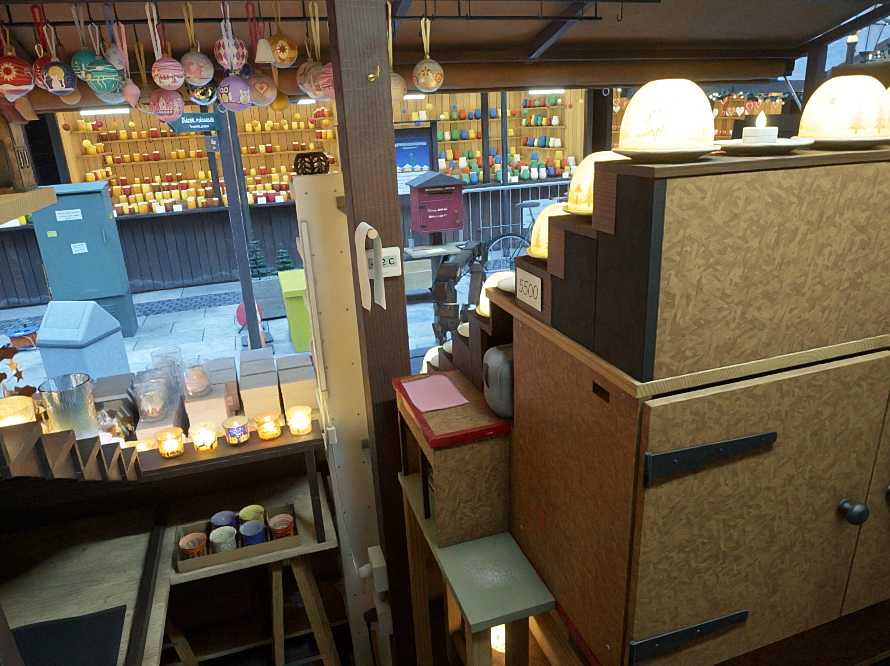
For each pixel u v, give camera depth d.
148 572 1.472
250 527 1.600
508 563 1.100
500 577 1.067
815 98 0.738
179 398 1.982
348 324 1.592
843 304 0.756
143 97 1.593
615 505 0.784
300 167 1.521
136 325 6.026
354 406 1.668
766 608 0.869
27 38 1.898
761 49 2.819
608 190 0.699
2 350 0.880
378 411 1.417
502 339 1.282
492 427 1.095
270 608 1.993
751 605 0.856
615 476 0.774
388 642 1.957
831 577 0.897
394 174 1.264
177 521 1.715
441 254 4.445
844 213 0.712
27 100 1.537
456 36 2.342
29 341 5.595
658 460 0.711
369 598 1.880
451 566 1.100
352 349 1.617
